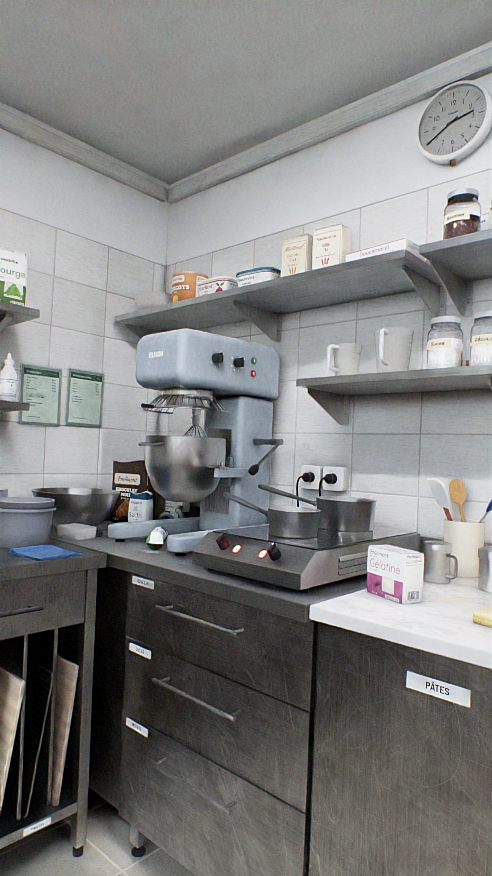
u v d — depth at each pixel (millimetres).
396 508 1819
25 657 1535
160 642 1538
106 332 2438
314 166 2109
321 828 1159
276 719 1257
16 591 1472
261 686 1290
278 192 2224
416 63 1786
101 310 2417
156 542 1732
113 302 2461
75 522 2020
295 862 1204
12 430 2134
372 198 1931
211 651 1404
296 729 1218
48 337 2236
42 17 1654
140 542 1880
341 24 1639
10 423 2128
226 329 2380
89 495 1992
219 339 1830
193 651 1448
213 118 2138
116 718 1692
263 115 2105
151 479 1833
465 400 1683
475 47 1700
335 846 1135
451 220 1472
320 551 1289
